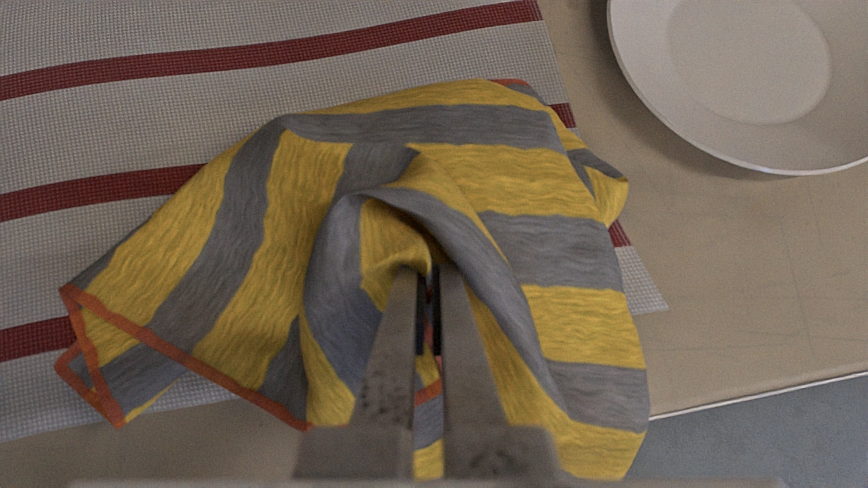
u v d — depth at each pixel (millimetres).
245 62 240
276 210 196
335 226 152
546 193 188
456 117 196
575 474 194
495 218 183
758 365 212
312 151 180
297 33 246
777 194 234
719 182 234
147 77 236
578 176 202
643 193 231
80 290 199
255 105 234
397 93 211
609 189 198
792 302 220
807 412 1082
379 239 158
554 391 167
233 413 198
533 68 245
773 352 213
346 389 174
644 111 243
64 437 193
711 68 245
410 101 204
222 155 205
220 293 205
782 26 253
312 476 74
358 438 80
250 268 205
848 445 1067
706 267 222
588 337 186
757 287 221
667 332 214
